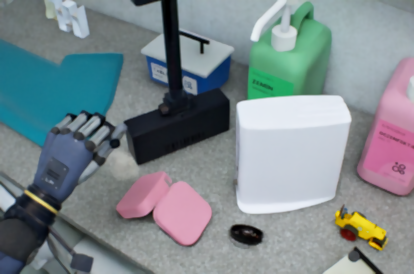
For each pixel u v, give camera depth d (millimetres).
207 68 1061
